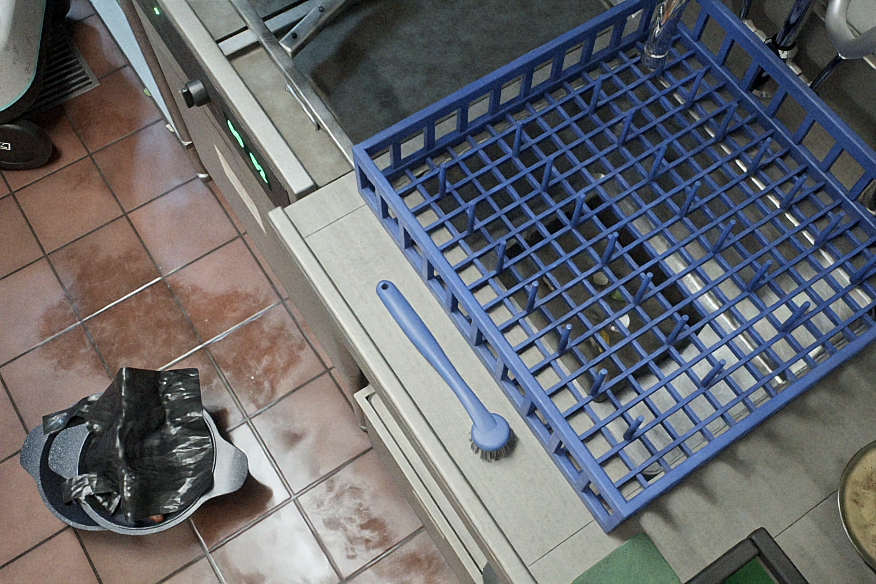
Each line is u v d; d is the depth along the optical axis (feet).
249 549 5.769
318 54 4.225
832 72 3.418
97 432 5.535
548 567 2.966
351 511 5.881
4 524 5.810
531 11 4.356
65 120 7.143
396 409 3.152
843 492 3.021
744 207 3.525
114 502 5.430
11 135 6.502
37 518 5.830
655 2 3.678
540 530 3.016
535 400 2.892
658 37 2.836
